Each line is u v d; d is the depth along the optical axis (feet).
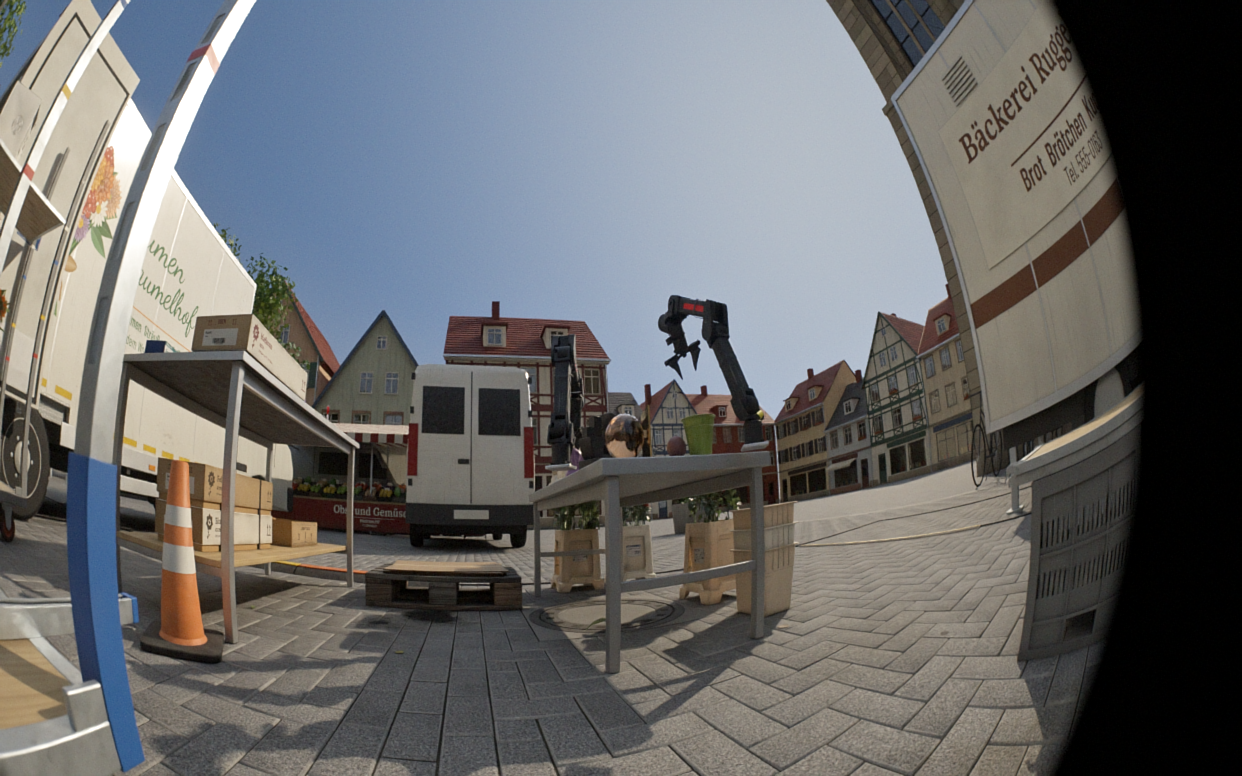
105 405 0.716
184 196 9.587
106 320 0.714
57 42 2.054
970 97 3.510
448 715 2.679
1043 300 2.591
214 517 4.008
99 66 3.825
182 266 10.075
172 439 9.905
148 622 2.787
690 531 6.644
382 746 2.115
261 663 2.966
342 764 1.777
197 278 11.069
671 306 5.178
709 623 4.764
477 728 2.493
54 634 0.597
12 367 2.903
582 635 4.988
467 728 2.485
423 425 21.489
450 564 7.942
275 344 4.746
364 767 1.801
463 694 3.116
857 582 4.624
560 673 3.643
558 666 3.842
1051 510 0.714
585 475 4.377
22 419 3.486
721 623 4.629
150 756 1.020
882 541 7.049
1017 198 2.900
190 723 1.551
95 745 0.369
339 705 2.559
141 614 2.904
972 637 1.430
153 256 8.439
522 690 3.231
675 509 29.132
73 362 5.332
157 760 1.036
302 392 5.783
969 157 4.126
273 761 1.574
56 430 4.972
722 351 4.270
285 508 19.630
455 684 3.337
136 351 8.014
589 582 8.421
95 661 0.507
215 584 5.582
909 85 5.440
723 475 4.698
